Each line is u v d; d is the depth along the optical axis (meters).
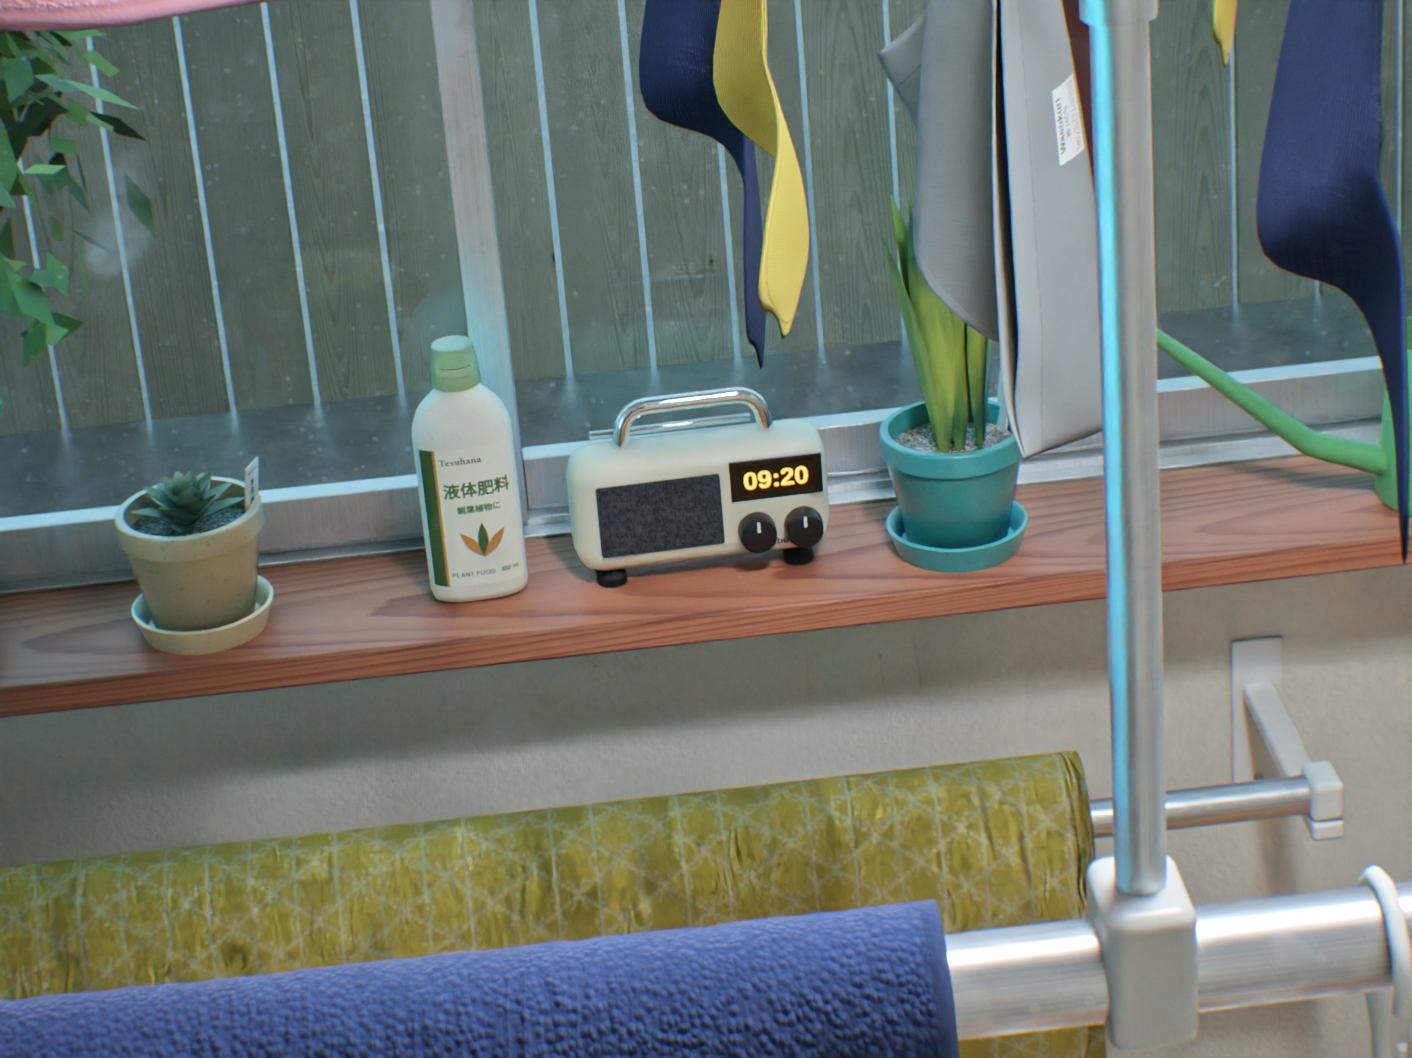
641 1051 0.975
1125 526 0.938
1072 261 1.559
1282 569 2.378
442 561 2.388
